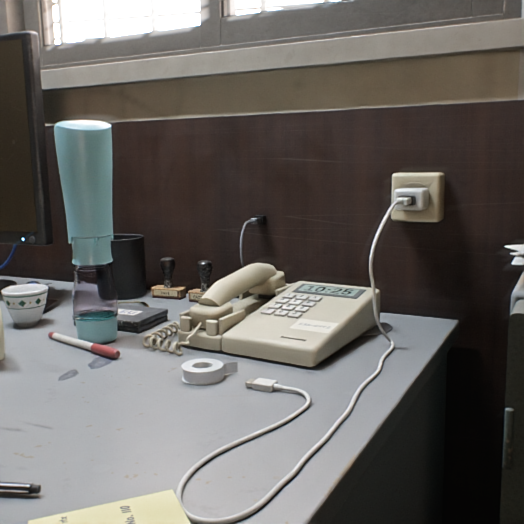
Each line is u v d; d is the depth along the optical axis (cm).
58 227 121.6
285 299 82.5
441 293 89.6
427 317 89.3
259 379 64.1
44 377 68.4
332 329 72.6
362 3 95.6
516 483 44.5
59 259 122.8
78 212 76.2
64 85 113.0
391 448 62.4
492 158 83.7
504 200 83.8
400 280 92.1
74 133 74.3
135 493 44.5
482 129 83.7
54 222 121.9
